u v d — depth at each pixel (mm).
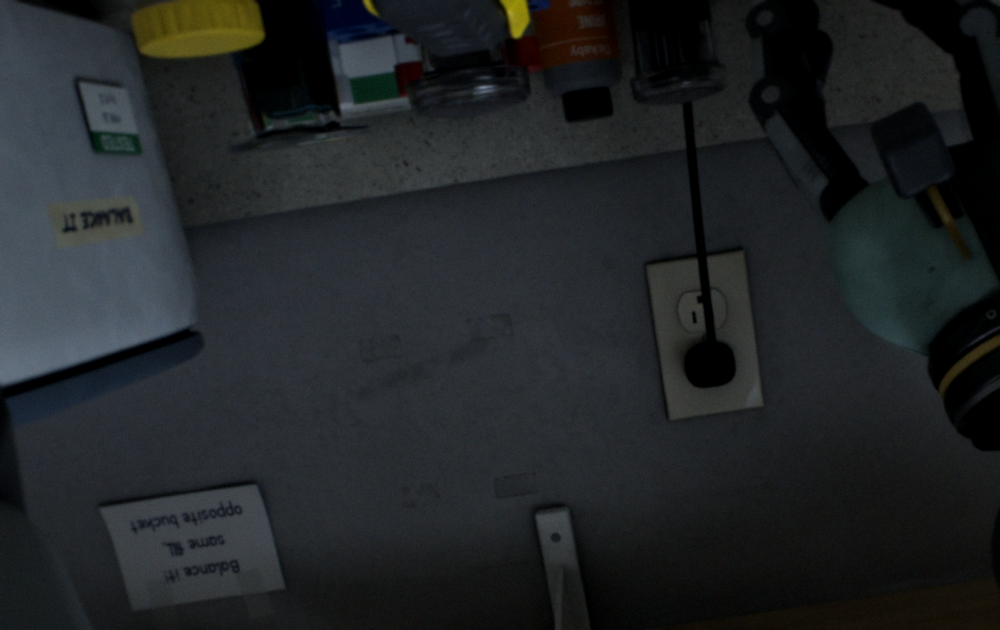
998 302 353
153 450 792
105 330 520
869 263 374
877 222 366
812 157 385
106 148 539
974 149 362
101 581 817
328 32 530
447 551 818
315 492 803
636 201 754
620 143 725
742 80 716
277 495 803
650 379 787
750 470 807
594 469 804
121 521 801
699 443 801
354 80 634
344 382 782
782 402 794
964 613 765
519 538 816
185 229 751
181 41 398
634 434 798
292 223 752
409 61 554
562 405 791
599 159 727
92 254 515
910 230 360
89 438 788
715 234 762
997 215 352
